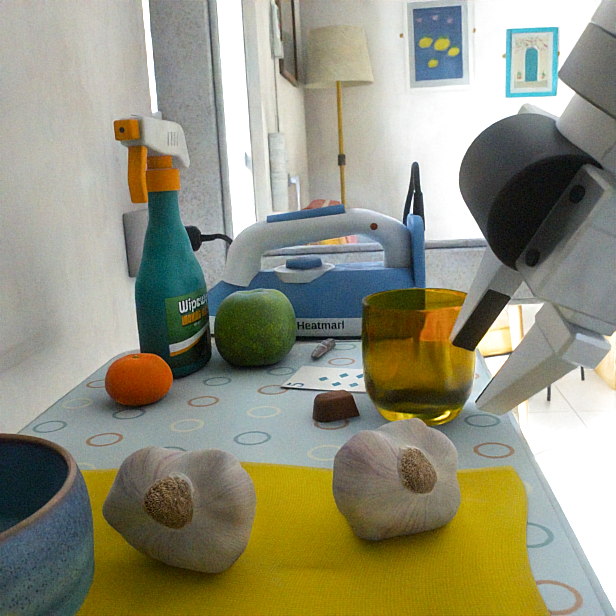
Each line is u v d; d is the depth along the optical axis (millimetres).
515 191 229
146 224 845
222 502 304
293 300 741
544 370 256
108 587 311
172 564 308
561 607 281
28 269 613
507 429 465
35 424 519
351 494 313
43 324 638
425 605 287
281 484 402
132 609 294
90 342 742
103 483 414
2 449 310
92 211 757
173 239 603
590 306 234
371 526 321
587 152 229
